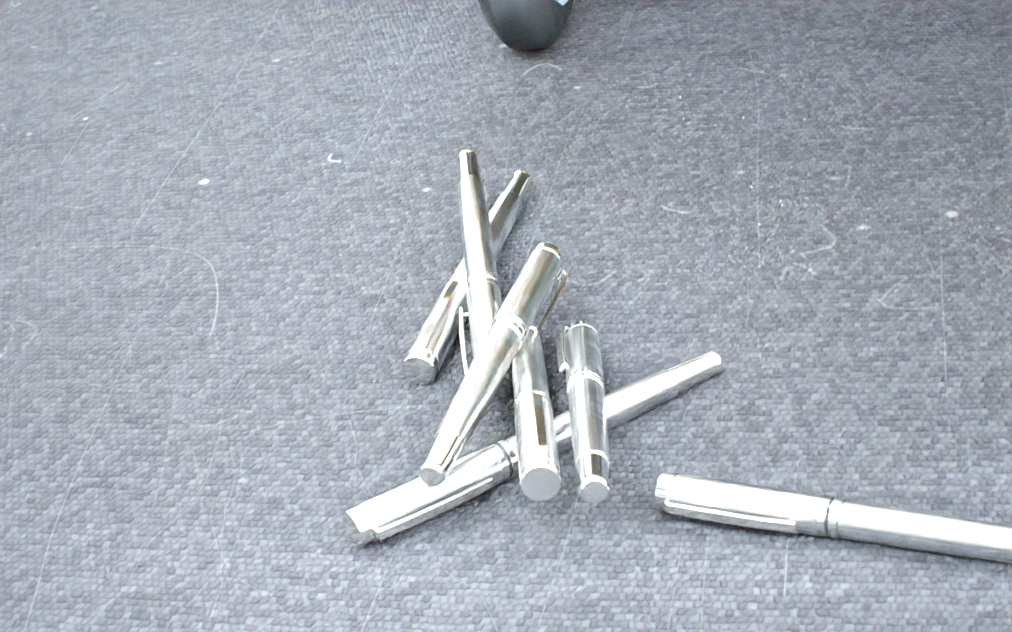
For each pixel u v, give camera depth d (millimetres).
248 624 641
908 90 894
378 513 662
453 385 742
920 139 854
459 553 658
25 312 829
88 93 1008
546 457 642
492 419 720
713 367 719
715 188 841
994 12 952
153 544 683
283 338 785
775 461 677
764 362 728
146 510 700
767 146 866
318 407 741
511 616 628
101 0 1114
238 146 933
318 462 712
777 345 736
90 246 870
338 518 682
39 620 655
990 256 768
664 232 816
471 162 827
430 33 1013
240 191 894
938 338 726
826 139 865
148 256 855
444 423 672
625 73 945
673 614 619
